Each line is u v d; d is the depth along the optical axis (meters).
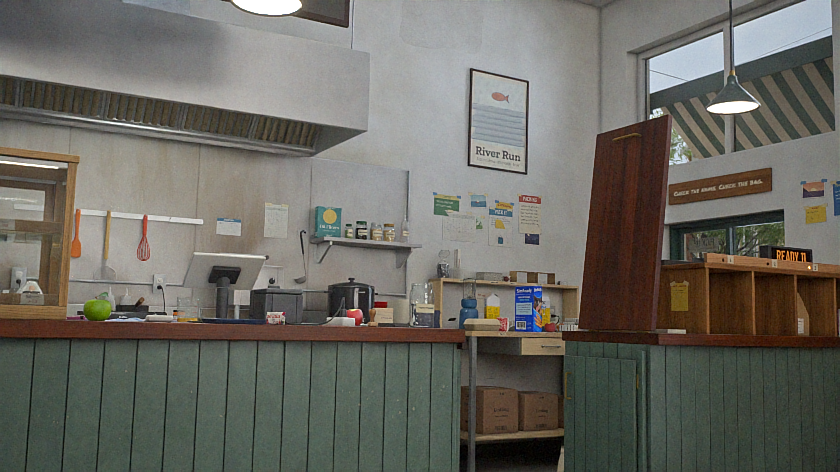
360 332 2.706
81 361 2.316
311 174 5.151
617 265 3.638
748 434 3.686
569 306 6.006
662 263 3.825
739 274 3.795
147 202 4.630
